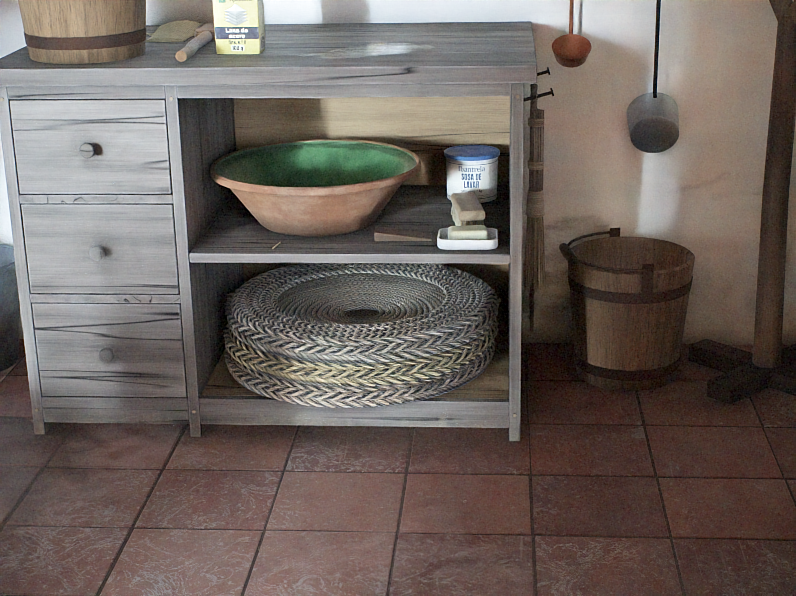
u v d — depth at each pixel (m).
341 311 3.173
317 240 2.954
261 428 3.051
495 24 3.209
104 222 2.872
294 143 3.252
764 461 2.845
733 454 2.878
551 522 2.618
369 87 2.738
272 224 2.982
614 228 3.347
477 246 2.857
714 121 3.295
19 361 3.472
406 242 2.926
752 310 3.441
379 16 3.278
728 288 3.427
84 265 2.906
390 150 3.186
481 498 2.716
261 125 3.367
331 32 3.144
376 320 3.108
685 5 3.214
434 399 2.953
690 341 3.480
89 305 2.934
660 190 3.360
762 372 3.179
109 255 2.894
